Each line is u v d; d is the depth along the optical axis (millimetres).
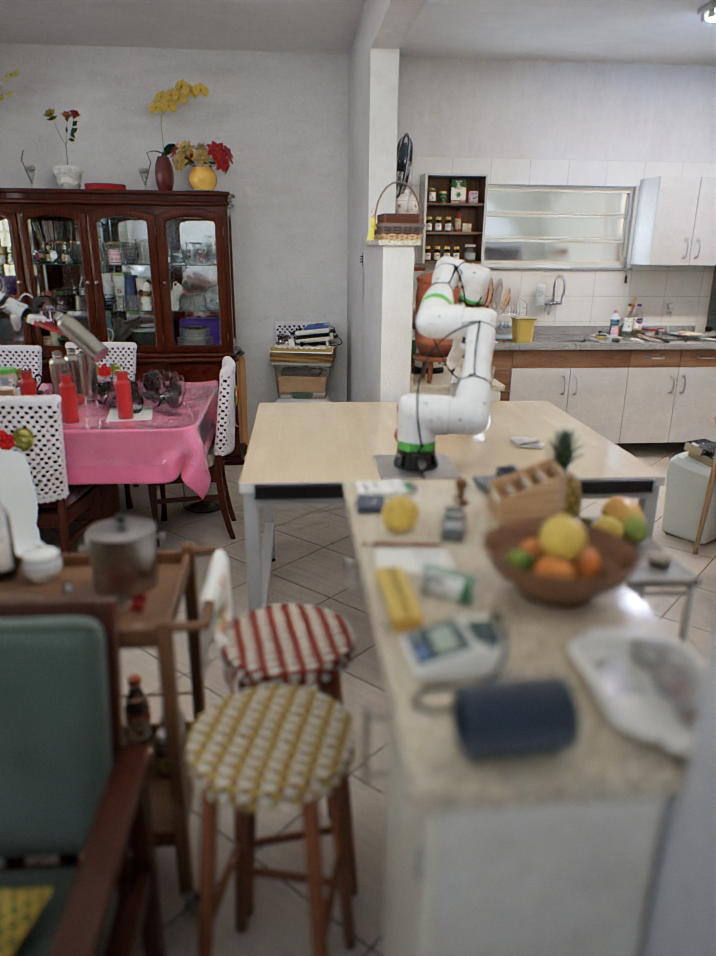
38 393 3981
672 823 867
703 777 799
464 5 3997
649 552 1793
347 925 1665
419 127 5241
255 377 5719
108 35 4644
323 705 1455
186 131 5113
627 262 5690
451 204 5215
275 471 2478
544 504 1584
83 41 4789
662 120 5375
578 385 5386
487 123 5274
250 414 5811
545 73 5201
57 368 3733
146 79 4987
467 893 878
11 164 5081
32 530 2701
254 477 2413
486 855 861
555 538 1231
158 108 4799
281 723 1398
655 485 2468
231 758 1303
